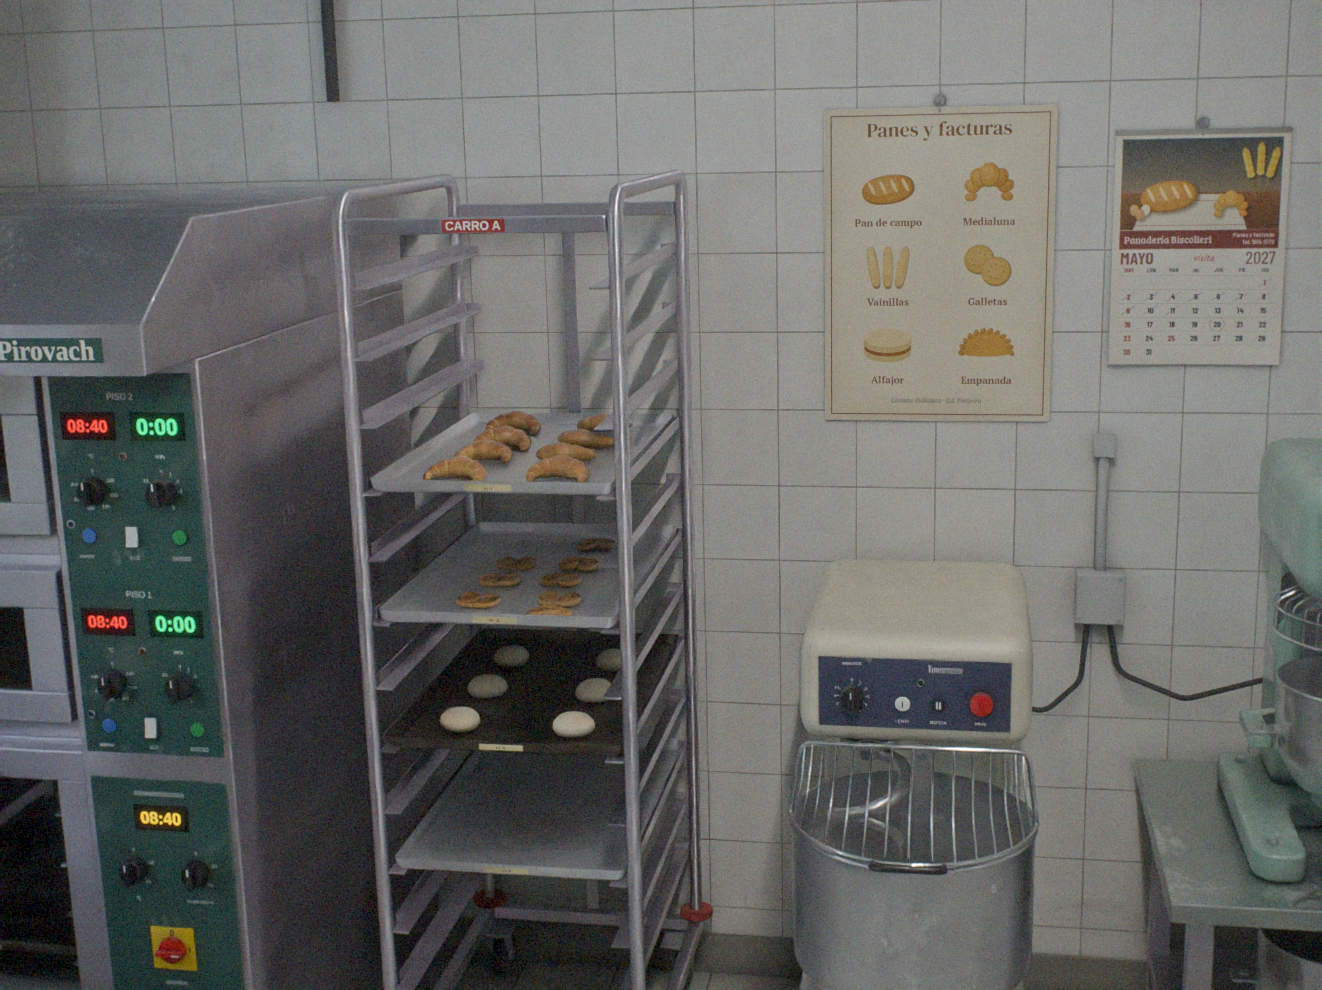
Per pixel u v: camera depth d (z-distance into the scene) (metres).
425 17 3.192
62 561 2.529
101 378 2.447
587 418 3.142
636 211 3.134
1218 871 2.782
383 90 3.239
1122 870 3.327
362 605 2.754
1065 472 3.170
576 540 3.258
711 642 3.374
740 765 3.423
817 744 2.775
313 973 2.890
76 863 2.662
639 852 2.770
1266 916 2.654
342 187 3.205
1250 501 3.120
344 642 3.011
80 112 3.360
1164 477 3.139
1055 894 3.364
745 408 3.253
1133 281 3.063
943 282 3.126
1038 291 3.098
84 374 2.283
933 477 3.217
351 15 3.217
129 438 2.461
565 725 2.828
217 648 2.515
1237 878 2.755
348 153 3.280
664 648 3.297
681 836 3.482
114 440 2.466
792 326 3.200
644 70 3.141
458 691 3.084
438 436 3.069
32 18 3.334
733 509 3.303
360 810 3.105
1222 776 3.083
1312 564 2.620
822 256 3.160
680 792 3.403
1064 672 3.258
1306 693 2.907
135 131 3.348
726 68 3.113
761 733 3.399
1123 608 3.164
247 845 2.614
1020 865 2.677
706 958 3.528
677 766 3.253
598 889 3.545
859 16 3.050
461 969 3.294
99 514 2.498
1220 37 2.948
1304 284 3.016
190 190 3.256
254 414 2.614
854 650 2.743
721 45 3.106
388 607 2.813
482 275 3.287
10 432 2.504
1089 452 3.153
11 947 2.805
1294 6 2.915
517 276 3.275
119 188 3.382
